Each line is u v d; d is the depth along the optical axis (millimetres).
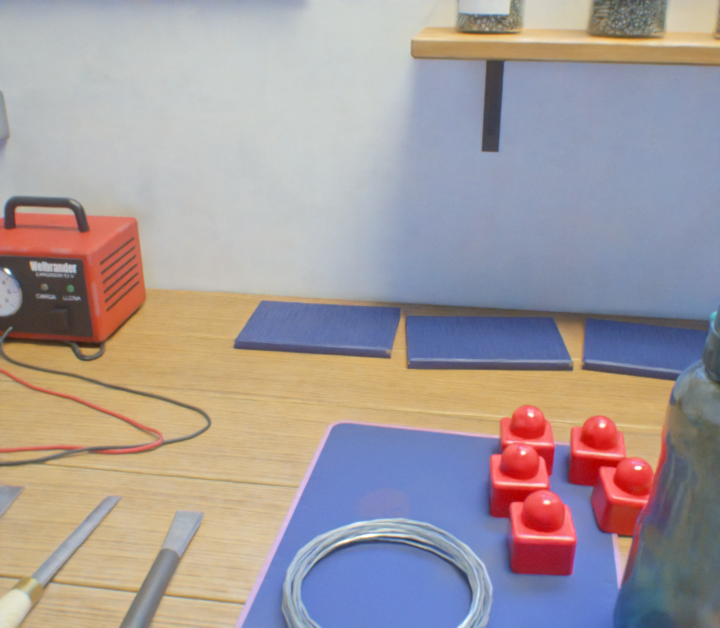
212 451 780
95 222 1035
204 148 1086
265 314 1056
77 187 1133
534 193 1048
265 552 647
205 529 673
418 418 838
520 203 1056
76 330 975
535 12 964
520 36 859
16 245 951
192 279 1164
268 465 759
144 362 952
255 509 698
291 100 1045
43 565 616
